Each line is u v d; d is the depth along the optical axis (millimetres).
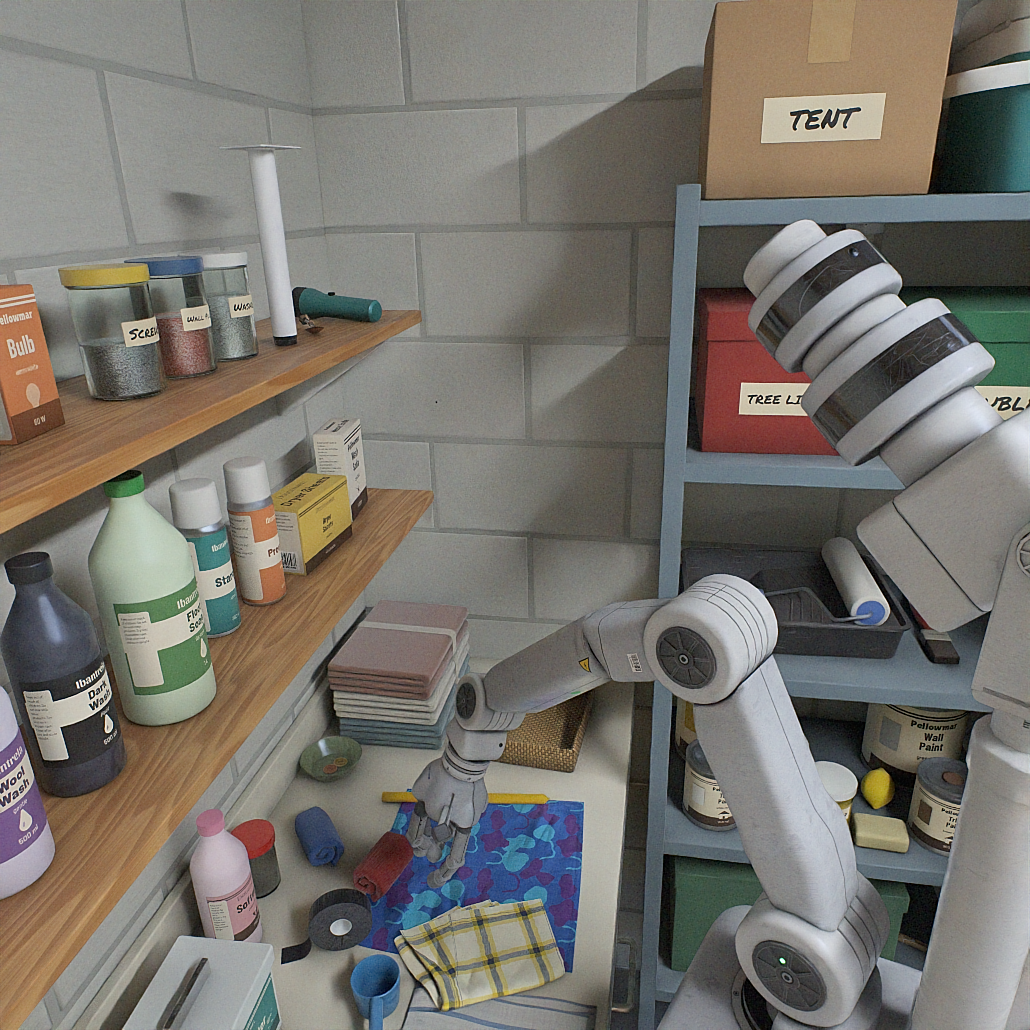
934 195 938
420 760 1451
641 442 1530
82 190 873
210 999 884
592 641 801
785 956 727
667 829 1386
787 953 724
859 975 710
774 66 959
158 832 675
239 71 1172
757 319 471
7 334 606
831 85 956
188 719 816
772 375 1096
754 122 985
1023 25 925
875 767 1490
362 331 1119
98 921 605
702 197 1080
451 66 1347
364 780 1404
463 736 979
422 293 1500
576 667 824
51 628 662
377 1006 960
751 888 1419
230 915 1039
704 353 1170
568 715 1557
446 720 1498
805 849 701
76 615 683
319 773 1417
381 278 1502
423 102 1376
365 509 1361
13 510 508
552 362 1503
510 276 1458
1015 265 1304
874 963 740
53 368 843
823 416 451
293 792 1380
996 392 1052
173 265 795
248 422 1244
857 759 1543
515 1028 971
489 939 1086
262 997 933
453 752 998
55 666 665
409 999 1017
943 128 1252
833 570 1364
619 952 2031
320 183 1458
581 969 1050
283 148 950
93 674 694
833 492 1497
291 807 1346
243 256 904
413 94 1374
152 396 767
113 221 923
